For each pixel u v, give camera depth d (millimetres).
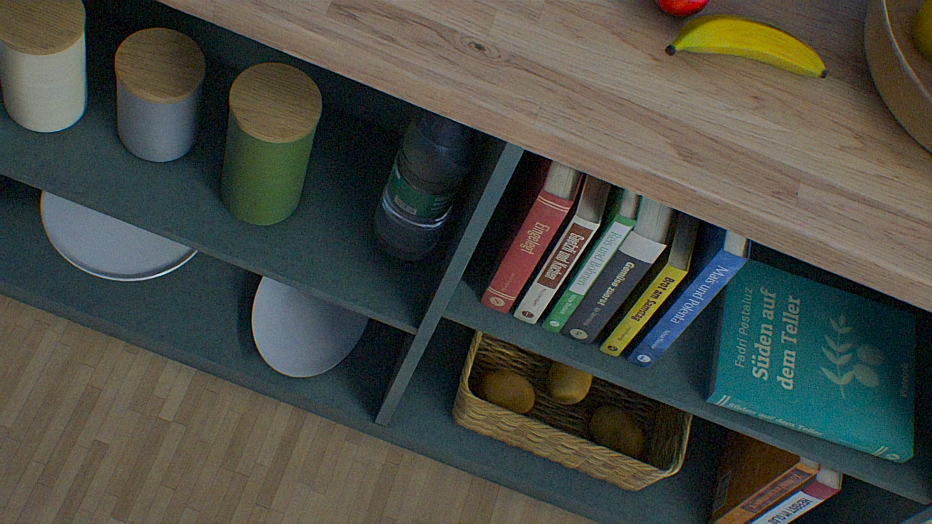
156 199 1486
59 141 1491
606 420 1786
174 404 1812
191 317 1759
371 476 1834
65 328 1827
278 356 1752
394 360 1805
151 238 1702
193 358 1744
